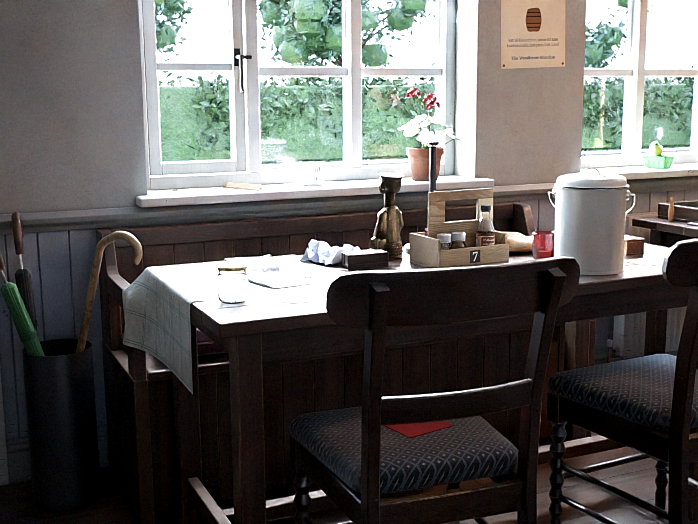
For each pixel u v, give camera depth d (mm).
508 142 3548
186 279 2364
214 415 2684
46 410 2682
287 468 2810
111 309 2832
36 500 2762
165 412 2620
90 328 2994
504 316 1731
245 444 2024
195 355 2513
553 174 3659
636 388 2278
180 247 3025
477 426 2031
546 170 3642
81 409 2721
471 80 3475
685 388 2054
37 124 2827
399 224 2659
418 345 2909
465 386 3037
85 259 2952
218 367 2639
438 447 1910
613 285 2322
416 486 1834
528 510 1876
